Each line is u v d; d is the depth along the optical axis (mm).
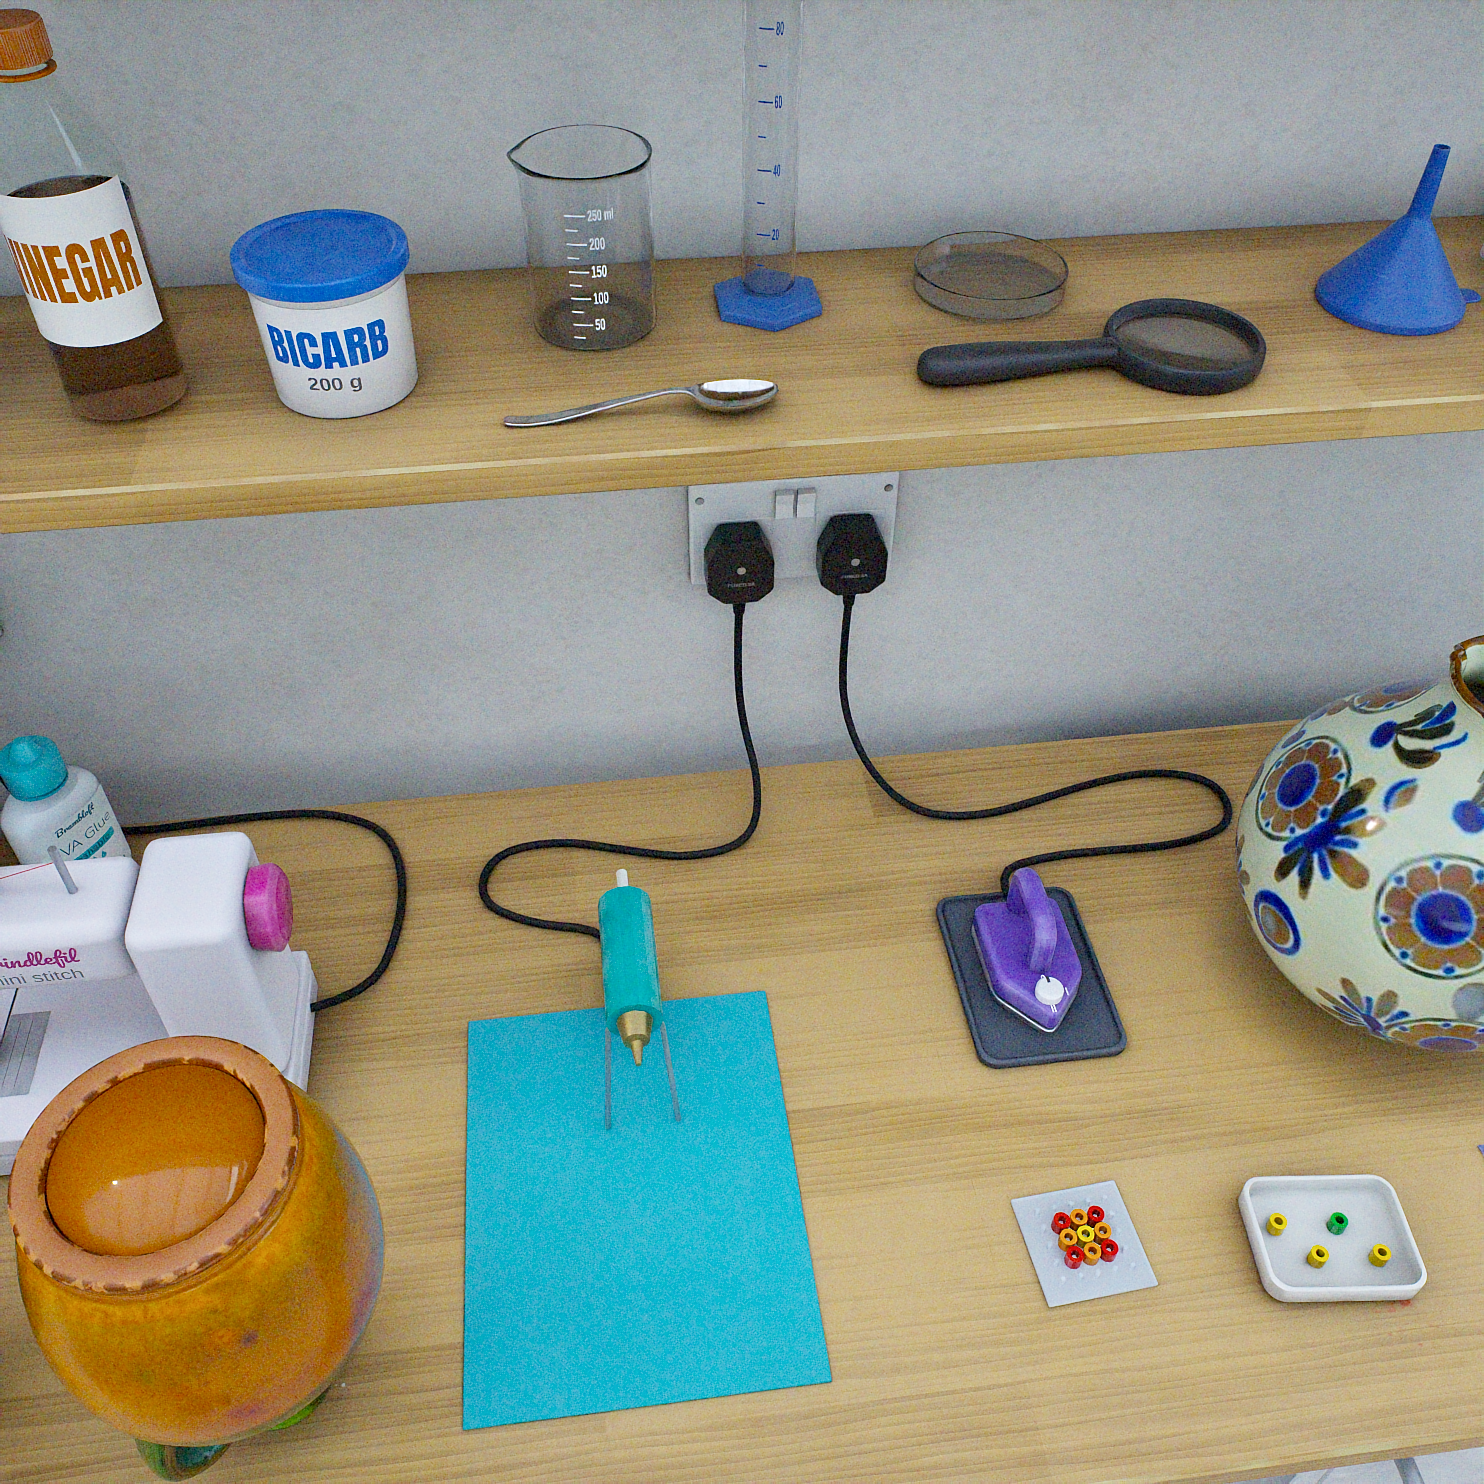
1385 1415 749
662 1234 820
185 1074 605
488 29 734
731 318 773
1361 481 1019
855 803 1073
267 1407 597
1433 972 788
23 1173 567
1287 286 809
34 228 624
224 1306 557
